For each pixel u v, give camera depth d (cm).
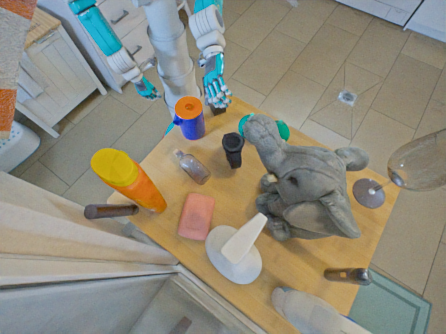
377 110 158.1
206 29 49.8
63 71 134.7
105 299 55.0
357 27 190.8
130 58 67.6
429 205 131.9
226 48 183.5
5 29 21.0
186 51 79.4
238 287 46.2
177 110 51.7
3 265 23.1
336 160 34.3
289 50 181.6
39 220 26.7
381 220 51.0
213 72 48.7
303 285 46.2
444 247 123.0
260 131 30.4
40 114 136.7
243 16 198.3
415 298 113.2
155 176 55.9
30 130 150.7
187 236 48.2
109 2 124.4
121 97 165.8
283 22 194.5
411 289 115.5
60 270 30.0
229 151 49.9
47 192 37.2
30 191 31.1
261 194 51.7
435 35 182.9
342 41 184.7
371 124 153.8
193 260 48.3
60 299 38.0
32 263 27.0
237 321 99.5
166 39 71.4
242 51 181.9
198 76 172.5
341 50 180.8
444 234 125.6
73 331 49.3
